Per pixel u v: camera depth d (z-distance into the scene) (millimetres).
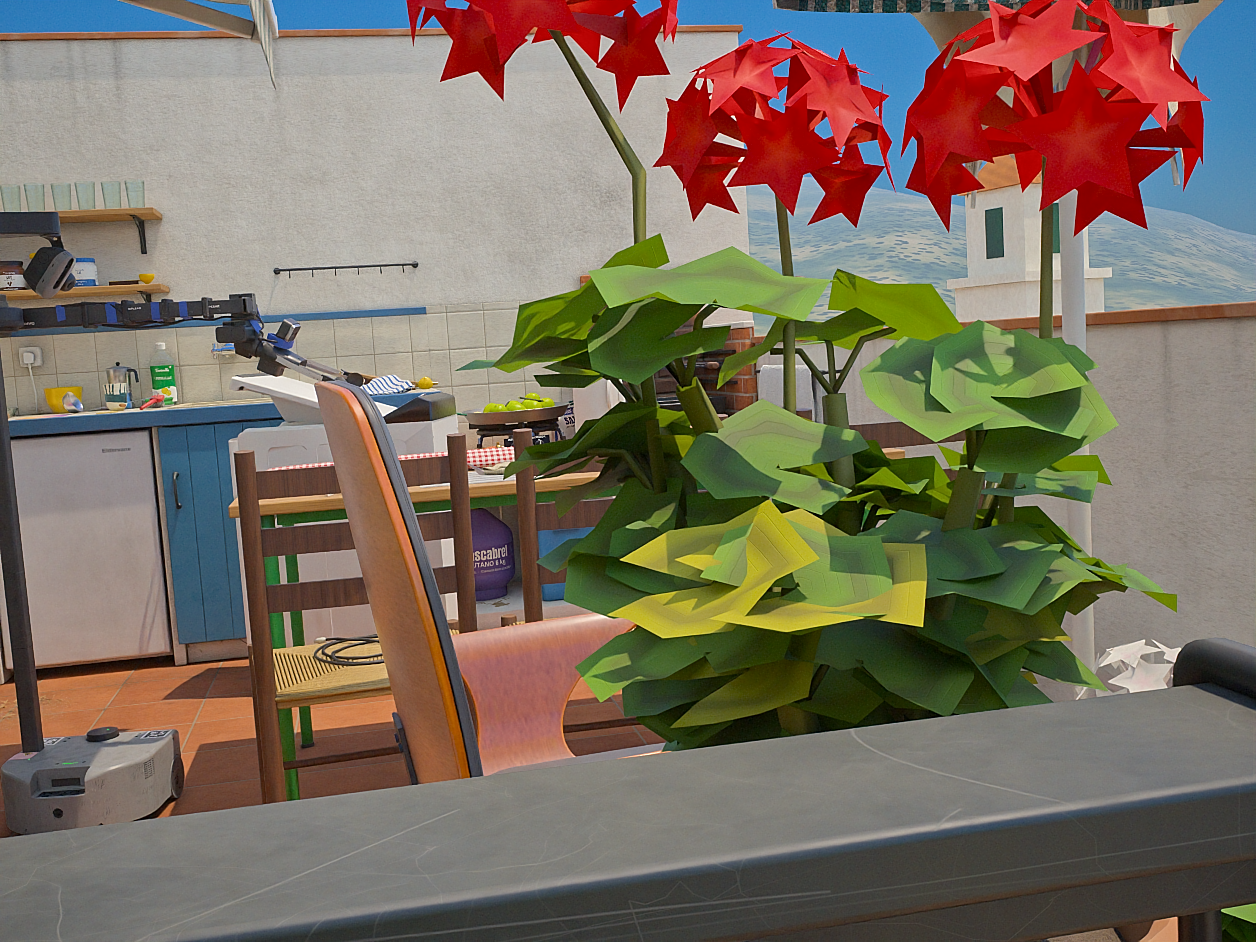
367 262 5035
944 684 245
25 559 4282
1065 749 188
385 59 4984
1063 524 2719
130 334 4864
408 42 4997
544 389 5210
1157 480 2382
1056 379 239
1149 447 2398
